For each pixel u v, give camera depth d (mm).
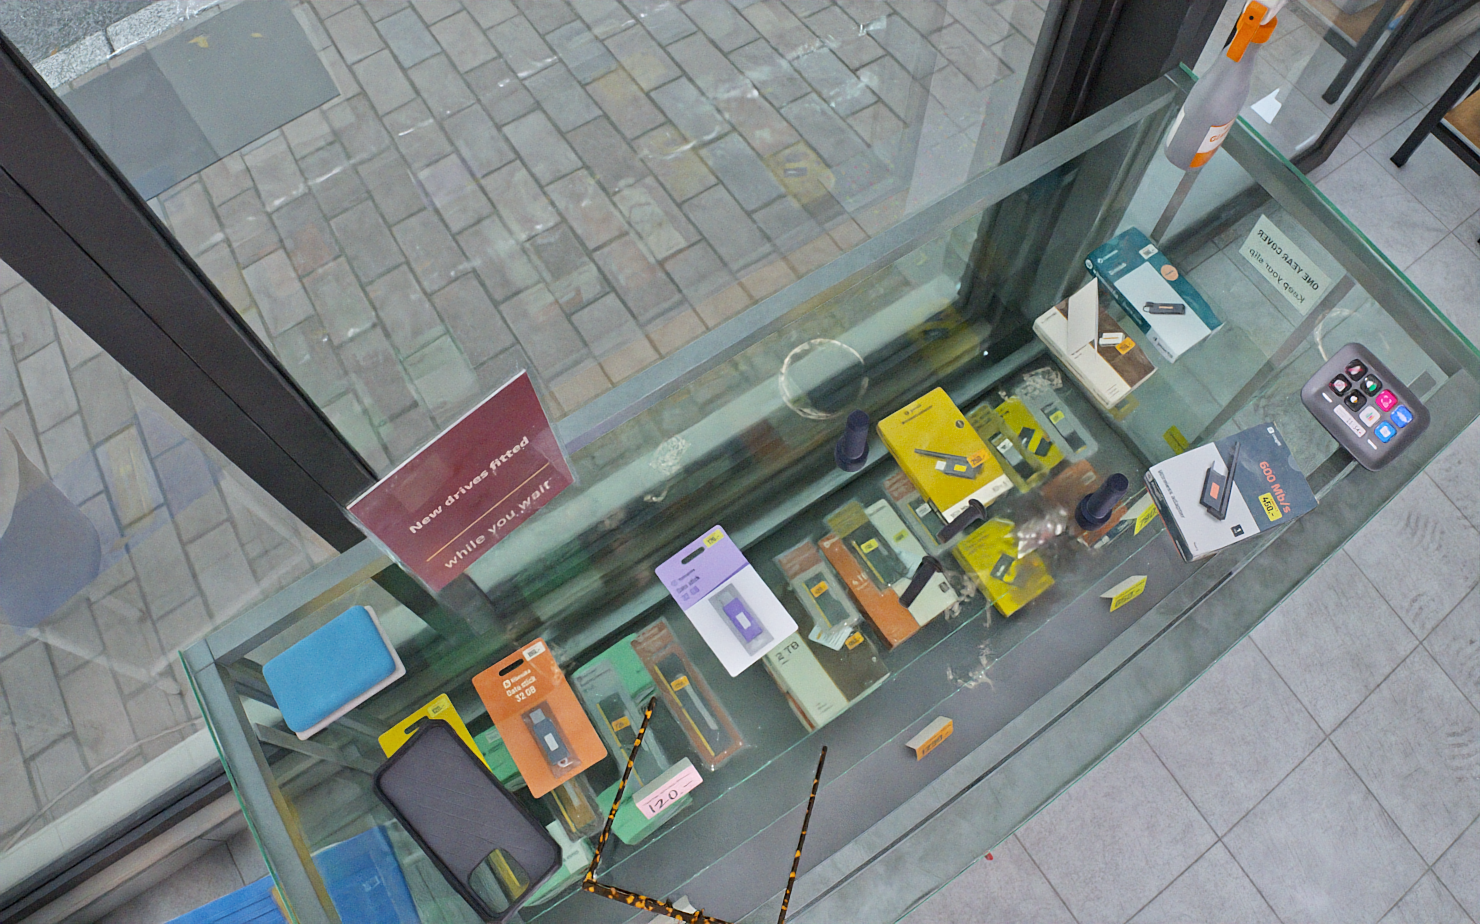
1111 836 1558
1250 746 1612
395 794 702
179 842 1464
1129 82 1202
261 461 897
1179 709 1644
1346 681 1653
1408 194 2124
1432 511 1787
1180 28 1077
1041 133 1343
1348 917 1483
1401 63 2155
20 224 554
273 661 720
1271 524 764
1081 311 851
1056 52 1204
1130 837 1556
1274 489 777
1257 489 777
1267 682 1658
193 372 751
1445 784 1567
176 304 687
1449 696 1633
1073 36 1170
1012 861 1547
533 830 690
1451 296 2002
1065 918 1505
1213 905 1503
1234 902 1503
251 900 1111
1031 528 788
